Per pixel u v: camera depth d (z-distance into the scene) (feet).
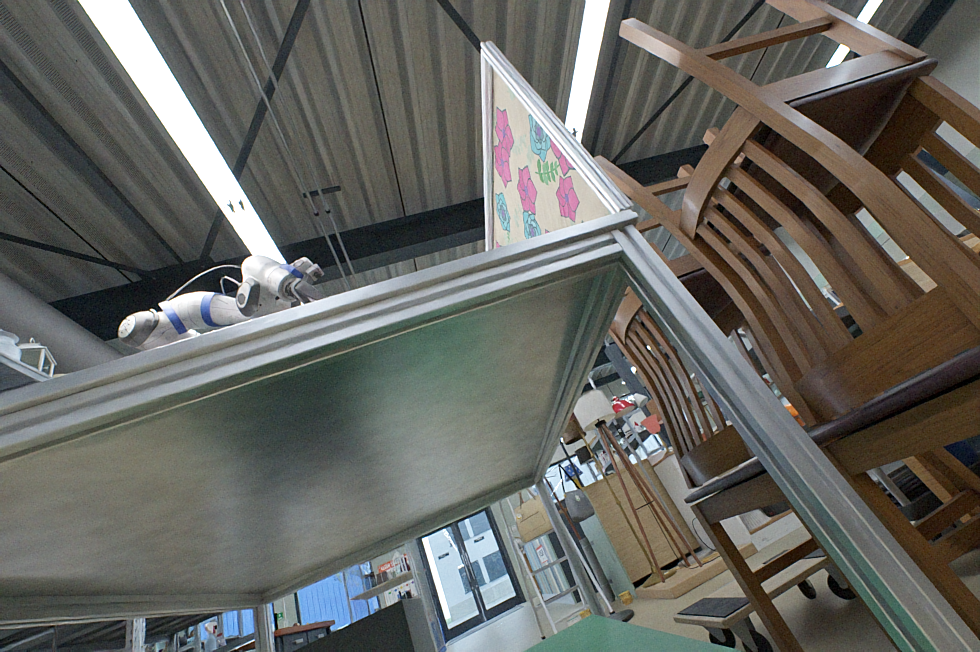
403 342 2.022
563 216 2.719
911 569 1.223
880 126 3.131
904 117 2.953
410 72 10.686
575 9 11.481
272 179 11.894
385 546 5.552
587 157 2.208
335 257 12.432
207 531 2.933
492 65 2.830
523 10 10.989
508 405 3.331
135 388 1.488
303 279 3.629
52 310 9.825
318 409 2.207
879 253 3.268
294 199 12.639
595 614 5.199
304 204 12.666
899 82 2.780
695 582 7.907
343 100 10.584
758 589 3.641
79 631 6.235
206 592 4.184
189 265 12.095
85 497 1.997
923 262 1.975
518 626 16.054
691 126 16.425
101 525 2.272
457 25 9.869
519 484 6.053
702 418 3.705
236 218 10.044
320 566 5.348
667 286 1.819
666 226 3.779
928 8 16.227
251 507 2.904
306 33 9.535
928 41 16.786
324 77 10.396
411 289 1.733
